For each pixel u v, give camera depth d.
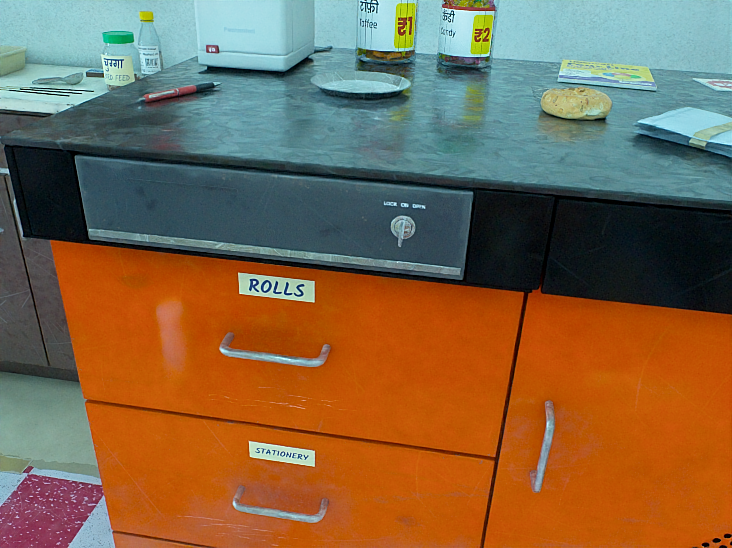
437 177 0.613
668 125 0.745
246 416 0.844
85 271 0.778
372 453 0.838
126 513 0.972
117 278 0.775
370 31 1.091
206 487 0.918
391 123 0.773
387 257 0.659
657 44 1.437
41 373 1.800
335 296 0.738
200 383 0.830
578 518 0.832
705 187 0.611
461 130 0.757
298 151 0.661
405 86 0.924
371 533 0.906
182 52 1.617
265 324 0.771
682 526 0.810
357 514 0.894
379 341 0.756
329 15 1.520
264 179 0.642
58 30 1.642
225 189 0.653
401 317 0.736
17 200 0.700
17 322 1.649
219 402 0.840
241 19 0.973
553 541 0.858
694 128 0.736
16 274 1.578
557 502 0.825
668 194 0.590
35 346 1.676
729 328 0.678
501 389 0.760
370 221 0.644
